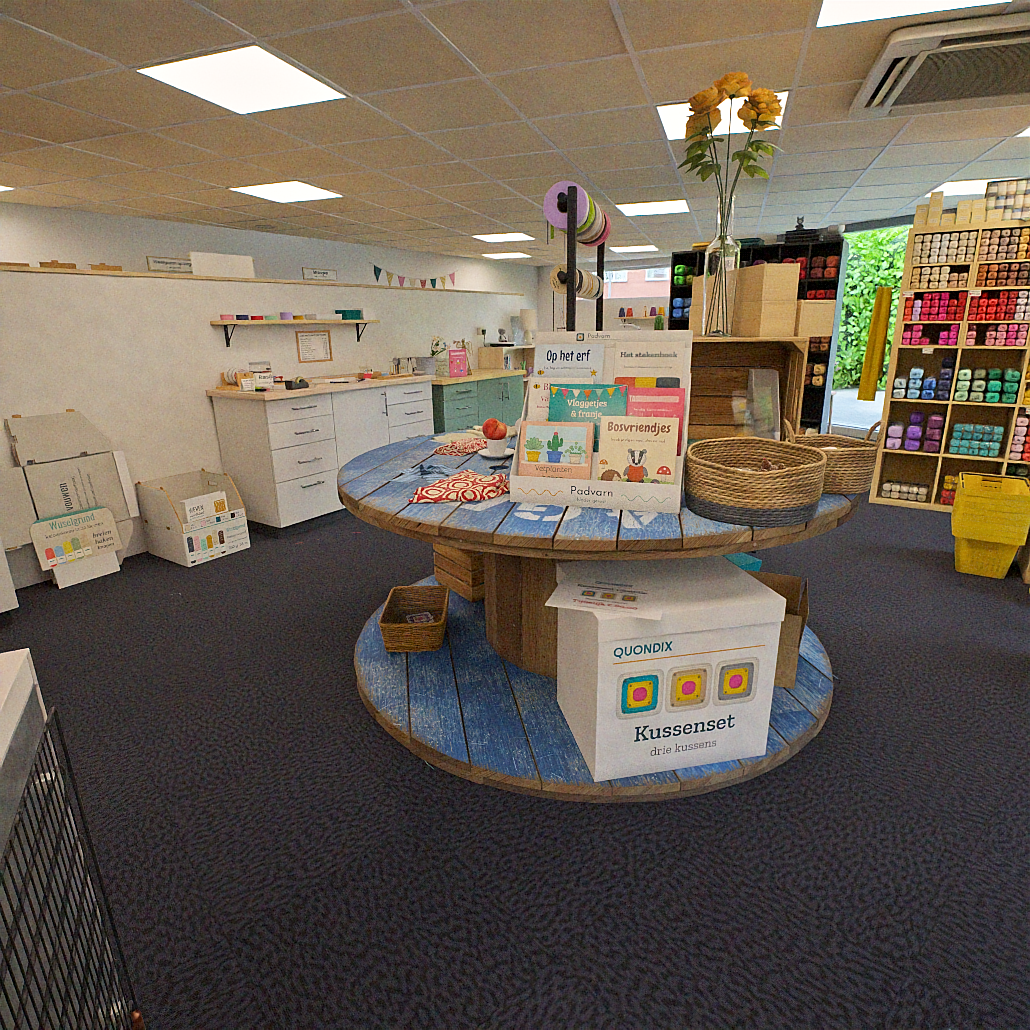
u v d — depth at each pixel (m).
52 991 0.691
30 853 0.700
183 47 2.254
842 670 2.309
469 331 5.899
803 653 2.324
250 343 4.049
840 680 2.244
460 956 1.279
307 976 1.242
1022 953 1.255
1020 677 2.237
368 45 2.278
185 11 1.997
